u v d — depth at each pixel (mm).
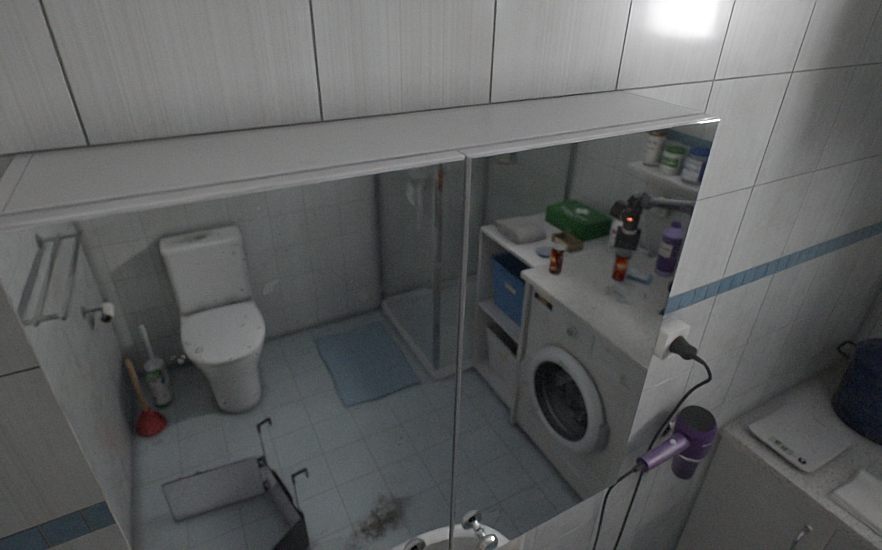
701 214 899
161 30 413
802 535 1256
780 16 765
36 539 563
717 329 1131
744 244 1019
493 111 560
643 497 1368
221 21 429
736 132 841
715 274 1018
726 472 1454
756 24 747
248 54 450
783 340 1345
